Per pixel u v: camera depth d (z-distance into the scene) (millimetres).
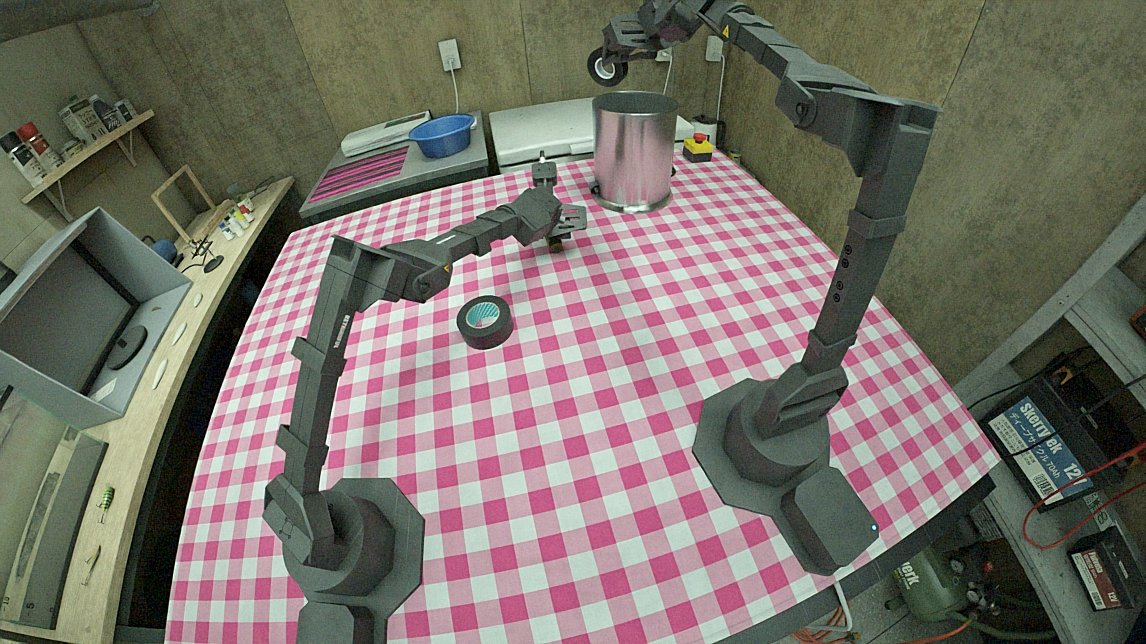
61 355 520
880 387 527
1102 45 280
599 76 567
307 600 344
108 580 326
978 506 607
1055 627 322
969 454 431
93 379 608
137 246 704
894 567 355
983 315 753
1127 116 289
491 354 604
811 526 360
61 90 500
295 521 280
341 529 346
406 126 1235
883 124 186
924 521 382
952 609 649
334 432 513
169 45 743
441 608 362
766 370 563
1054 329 557
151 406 579
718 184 943
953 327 859
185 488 863
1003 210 631
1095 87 328
